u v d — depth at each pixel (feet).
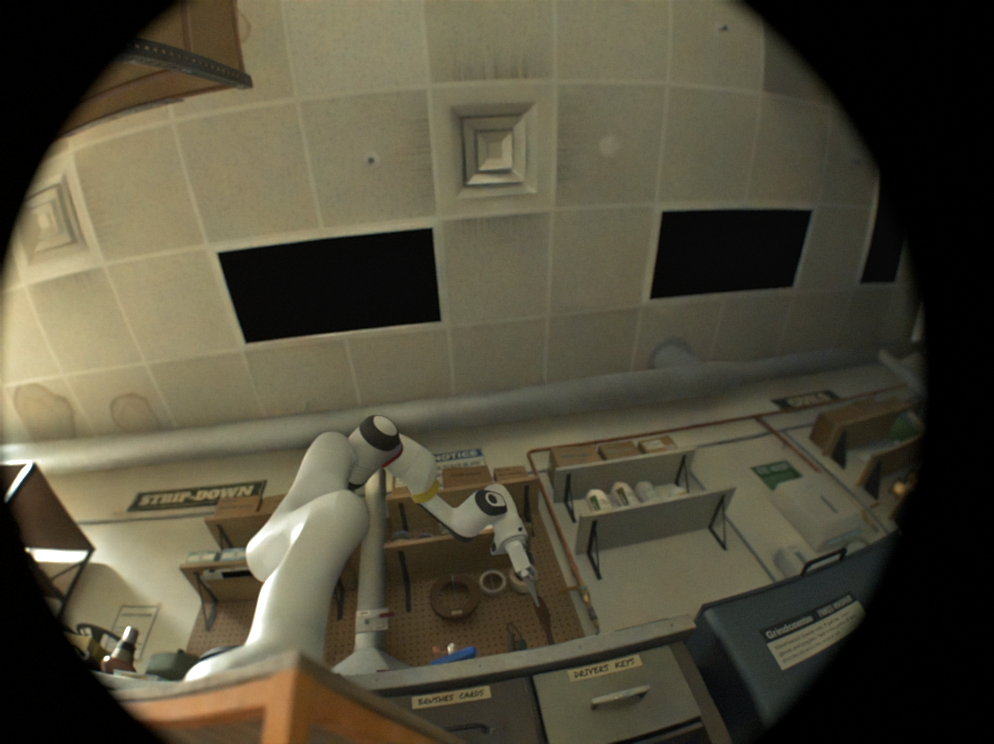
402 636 4.746
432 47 5.604
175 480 7.451
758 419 7.685
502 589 5.046
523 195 6.918
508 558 5.392
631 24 5.666
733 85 6.245
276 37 5.243
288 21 5.162
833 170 7.155
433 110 6.051
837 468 6.519
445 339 8.041
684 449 6.335
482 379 8.615
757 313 8.666
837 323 9.138
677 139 6.649
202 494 7.054
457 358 8.285
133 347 7.258
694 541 5.674
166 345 7.335
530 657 2.460
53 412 7.641
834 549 5.179
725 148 6.792
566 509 6.404
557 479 6.247
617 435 7.856
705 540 5.665
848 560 2.873
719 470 6.830
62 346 7.004
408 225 6.841
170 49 2.249
